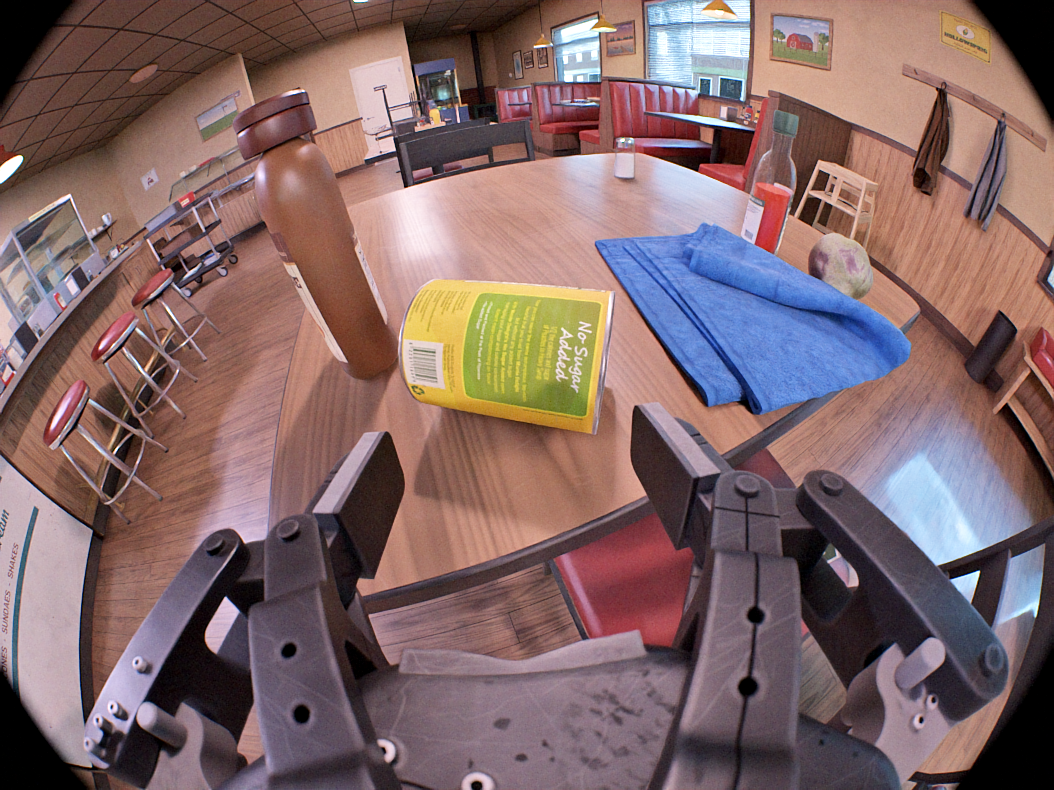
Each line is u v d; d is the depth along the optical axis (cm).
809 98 146.5
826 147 137.8
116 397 114.7
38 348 46.5
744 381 19.1
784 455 91.6
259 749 39.9
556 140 375.9
